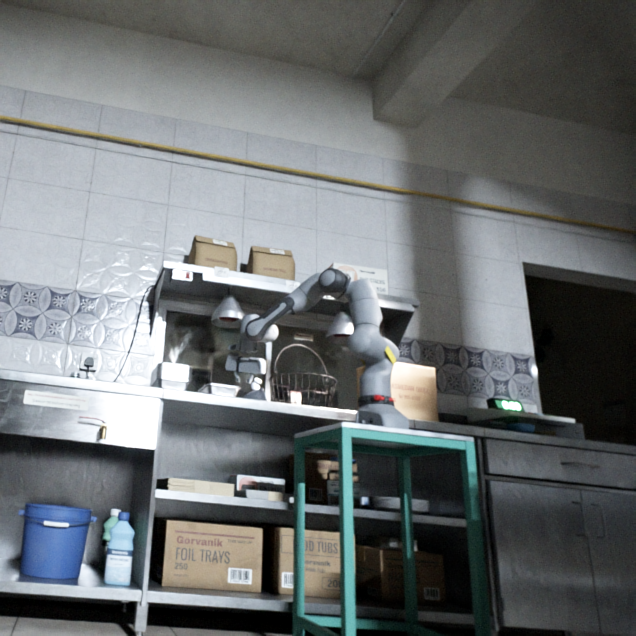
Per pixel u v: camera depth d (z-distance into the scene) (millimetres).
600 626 2020
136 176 2967
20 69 3045
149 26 3218
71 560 1932
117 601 2336
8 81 3009
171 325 6980
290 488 2502
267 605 1873
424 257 3126
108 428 1937
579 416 4527
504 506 2095
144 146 3032
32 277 2700
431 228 3195
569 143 3583
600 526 2137
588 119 3611
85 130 2999
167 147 3009
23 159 2883
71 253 2772
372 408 1849
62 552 1915
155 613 2283
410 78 3027
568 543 2094
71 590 1786
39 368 2574
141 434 1950
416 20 3014
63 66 3099
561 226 3364
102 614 2168
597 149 3610
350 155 3253
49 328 2638
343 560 1566
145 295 2772
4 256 2708
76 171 2915
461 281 3120
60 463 2447
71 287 2719
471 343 3009
